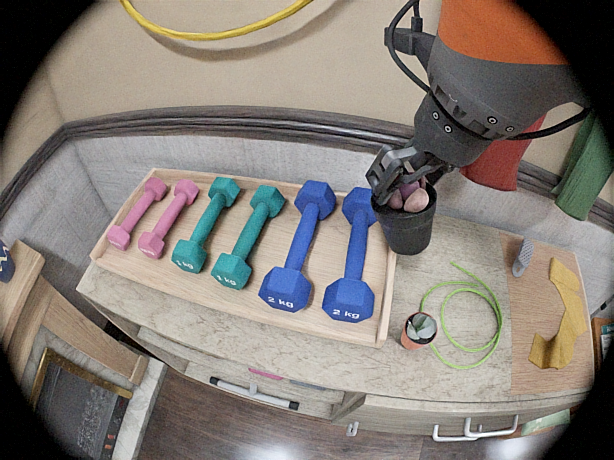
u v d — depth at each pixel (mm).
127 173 814
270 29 407
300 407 964
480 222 620
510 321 442
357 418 577
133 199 613
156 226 531
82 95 575
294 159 637
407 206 336
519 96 125
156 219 597
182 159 714
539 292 472
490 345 419
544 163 434
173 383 1106
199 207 614
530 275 500
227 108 549
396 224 347
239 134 615
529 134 177
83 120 639
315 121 524
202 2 367
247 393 972
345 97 490
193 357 694
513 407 339
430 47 205
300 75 474
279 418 1034
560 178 430
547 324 424
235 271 450
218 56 466
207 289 491
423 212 330
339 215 591
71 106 612
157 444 910
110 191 921
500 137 176
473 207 595
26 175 555
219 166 706
